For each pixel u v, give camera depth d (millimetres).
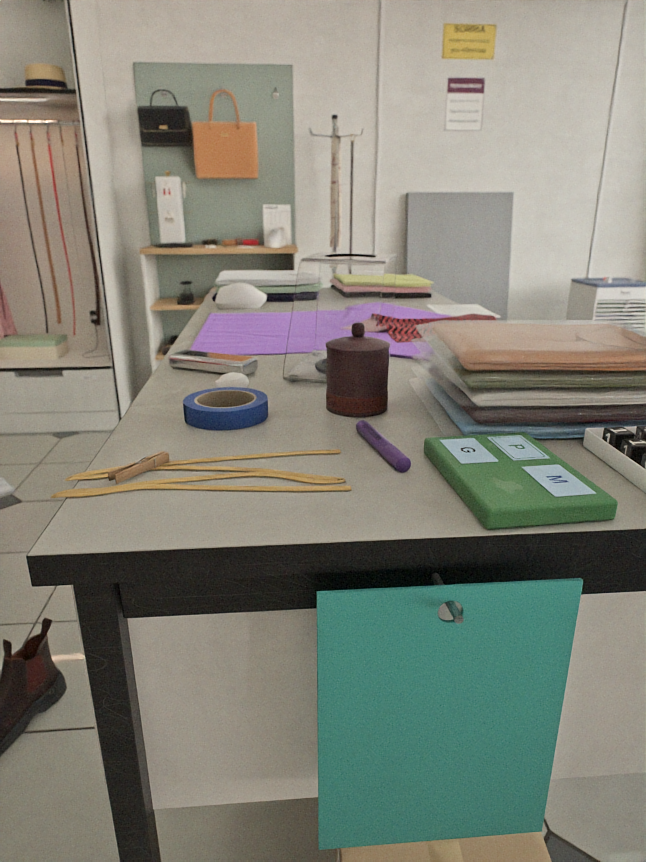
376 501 586
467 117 3295
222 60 3112
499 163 3391
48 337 3307
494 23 3153
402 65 3186
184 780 664
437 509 570
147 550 505
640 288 3170
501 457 635
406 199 3417
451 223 3419
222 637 603
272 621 602
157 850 690
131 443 731
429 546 524
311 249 3469
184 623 594
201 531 532
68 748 1344
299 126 3245
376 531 532
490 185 3427
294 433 762
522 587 522
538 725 577
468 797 601
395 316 1550
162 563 509
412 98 3243
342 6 3073
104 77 3095
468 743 577
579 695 668
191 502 585
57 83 2834
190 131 3150
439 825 611
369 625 522
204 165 3144
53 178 2994
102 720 590
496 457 635
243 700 633
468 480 581
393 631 526
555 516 536
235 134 3088
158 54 3080
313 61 3146
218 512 565
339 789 583
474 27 3150
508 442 672
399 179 3378
